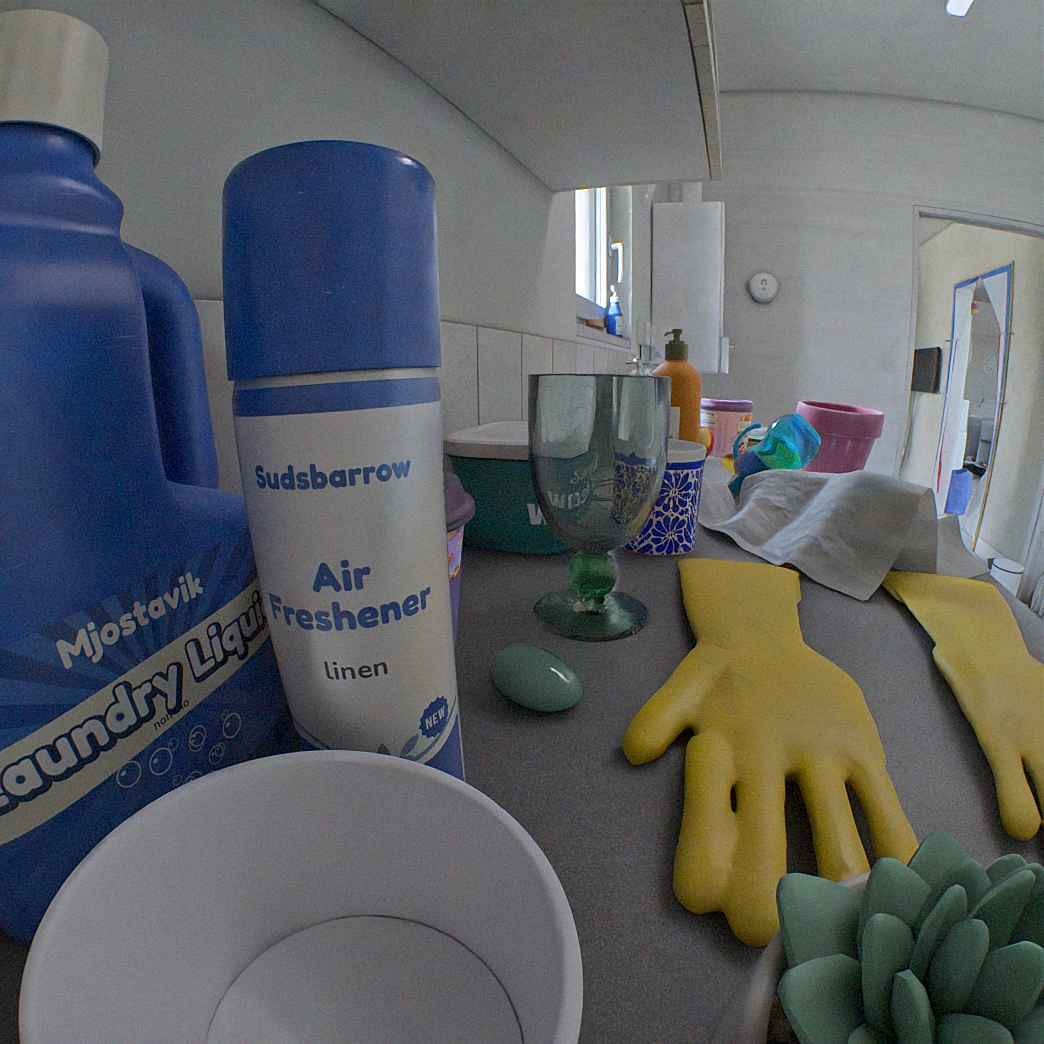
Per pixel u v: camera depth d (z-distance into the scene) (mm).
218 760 155
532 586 384
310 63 305
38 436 91
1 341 78
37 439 91
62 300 91
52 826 93
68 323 94
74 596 104
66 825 96
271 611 120
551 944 75
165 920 85
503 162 639
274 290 91
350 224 90
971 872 56
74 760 101
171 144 230
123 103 191
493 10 321
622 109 505
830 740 180
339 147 84
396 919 126
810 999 51
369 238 93
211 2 210
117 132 195
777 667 230
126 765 117
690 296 1853
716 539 485
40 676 94
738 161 2088
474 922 113
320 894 121
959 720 202
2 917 80
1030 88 1153
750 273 2255
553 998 67
